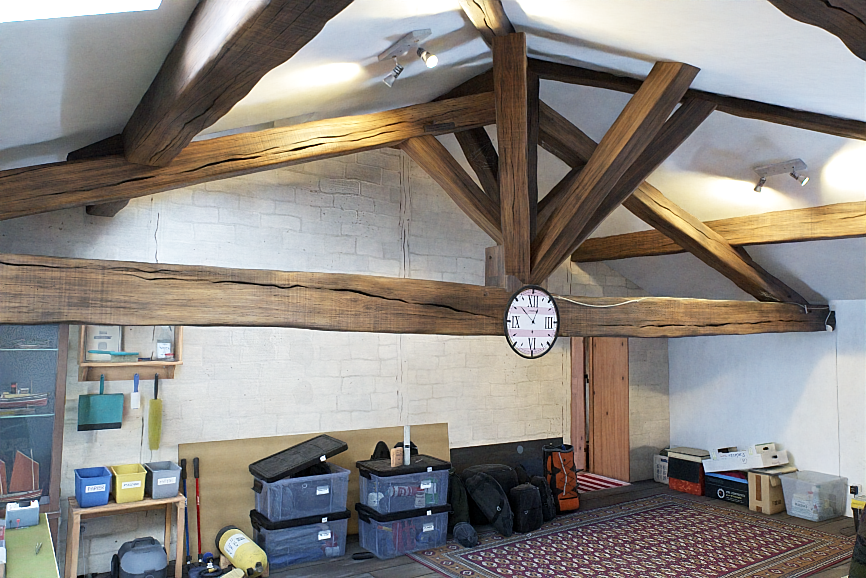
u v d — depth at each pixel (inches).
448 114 143.73
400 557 174.28
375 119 133.56
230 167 116.67
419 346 214.72
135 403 163.72
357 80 129.86
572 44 124.46
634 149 129.51
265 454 183.67
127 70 81.82
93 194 104.66
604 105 167.77
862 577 109.32
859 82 100.97
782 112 145.17
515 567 167.39
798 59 93.99
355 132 130.77
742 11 75.09
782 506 226.68
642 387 274.10
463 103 146.25
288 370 189.79
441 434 216.41
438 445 215.01
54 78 76.85
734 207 193.15
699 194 192.72
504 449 231.13
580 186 136.67
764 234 189.60
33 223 157.24
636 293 274.81
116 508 148.96
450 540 187.47
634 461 268.77
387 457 192.66
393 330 131.44
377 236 208.15
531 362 241.40
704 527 204.93
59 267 100.04
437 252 220.76
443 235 222.40
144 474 154.04
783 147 160.31
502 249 152.56
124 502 151.84
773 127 154.67
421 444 211.58
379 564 168.97
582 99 168.43
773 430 244.40
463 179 146.25
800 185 172.54
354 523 194.30
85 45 69.83
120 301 104.33
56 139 104.30
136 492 153.14
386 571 164.10
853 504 204.62
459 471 219.13
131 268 105.48
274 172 190.83
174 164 111.47
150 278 106.91
